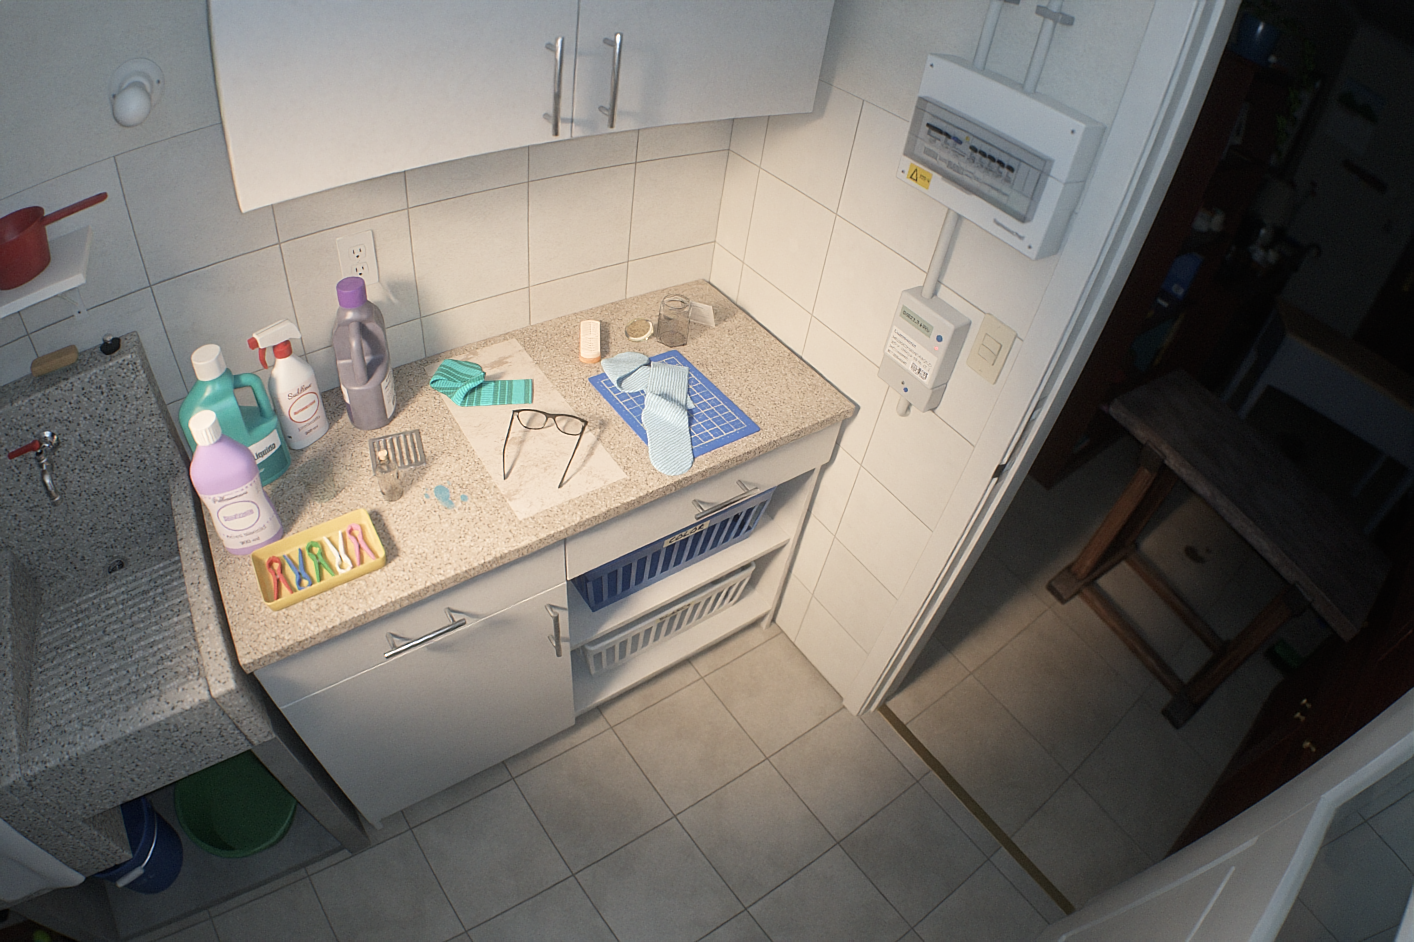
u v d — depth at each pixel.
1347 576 1.640
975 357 1.288
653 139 1.489
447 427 1.359
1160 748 2.043
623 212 1.576
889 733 2.010
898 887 1.686
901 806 1.852
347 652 1.108
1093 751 2.022
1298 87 1.904
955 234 1.231
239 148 0.748
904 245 1.334
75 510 1.047
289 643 0.987
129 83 0.751
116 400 1.002
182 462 1.166
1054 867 1.746
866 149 1.314
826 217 1.469
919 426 1.476
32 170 0.741
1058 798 1.901
